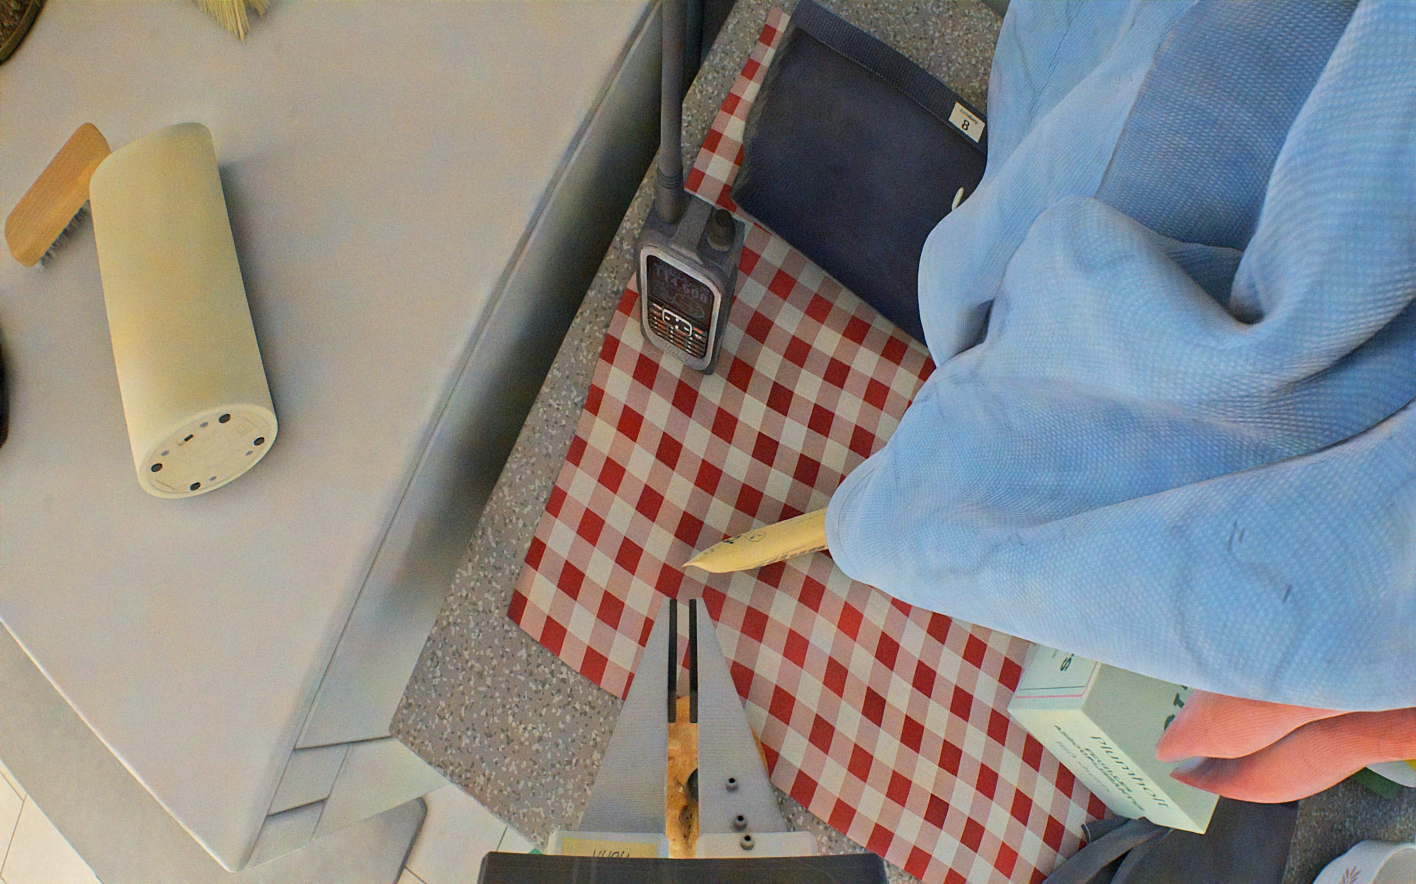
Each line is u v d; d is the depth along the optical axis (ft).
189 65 1.675
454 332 1.598
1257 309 0.329
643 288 1.572
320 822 1.804
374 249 1.619
